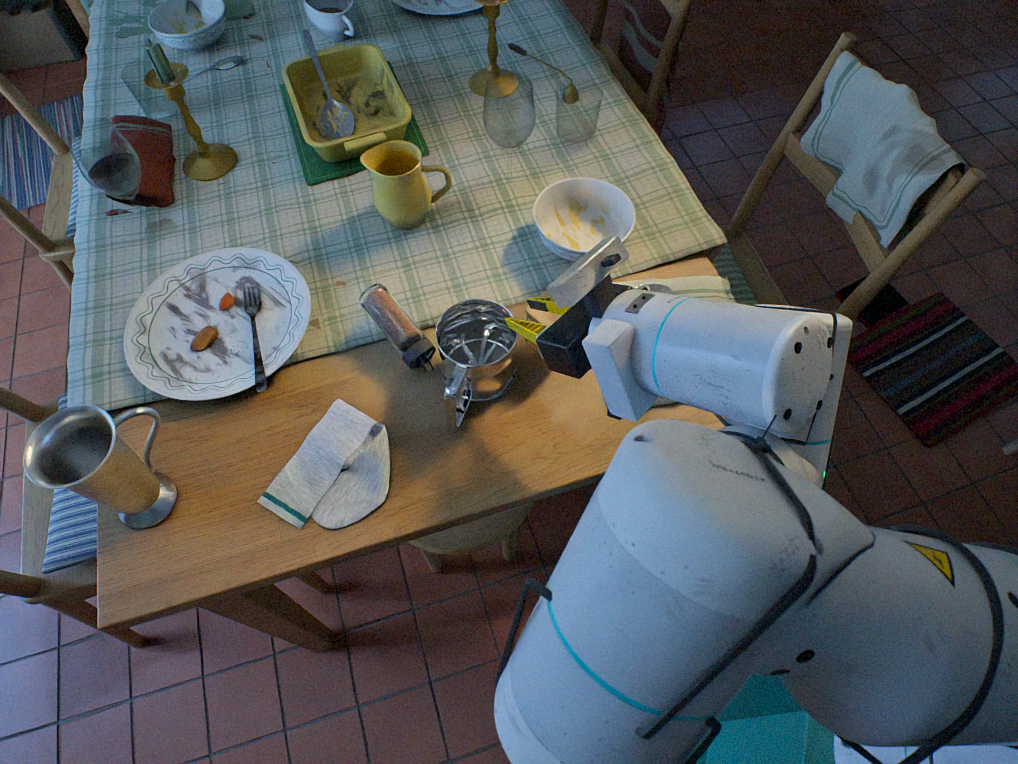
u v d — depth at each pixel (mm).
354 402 850
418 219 982
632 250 977
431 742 1290
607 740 272
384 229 1006
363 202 1036
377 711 1320
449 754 1281
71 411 661
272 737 1294
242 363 873
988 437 1633
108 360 872
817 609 258
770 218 2035
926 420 1639
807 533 245
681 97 2354
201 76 1221
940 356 1740
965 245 1976
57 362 1771
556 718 283
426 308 921
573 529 1519
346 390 859
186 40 1206
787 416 497
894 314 1815
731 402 519
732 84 2395
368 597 1440
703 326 537
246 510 773
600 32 1748
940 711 266
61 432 665
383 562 1481
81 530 1015
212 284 944
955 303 1858
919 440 1630
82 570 1023
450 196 1036
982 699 269
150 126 1099
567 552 297
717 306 550
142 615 710
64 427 665
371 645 1387
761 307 583
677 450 270
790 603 238
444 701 1330
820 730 708
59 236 1405
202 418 839
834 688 279
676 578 242
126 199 1015
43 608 1426
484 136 1118
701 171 2148
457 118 1143
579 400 849
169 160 1072
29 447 639
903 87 949
